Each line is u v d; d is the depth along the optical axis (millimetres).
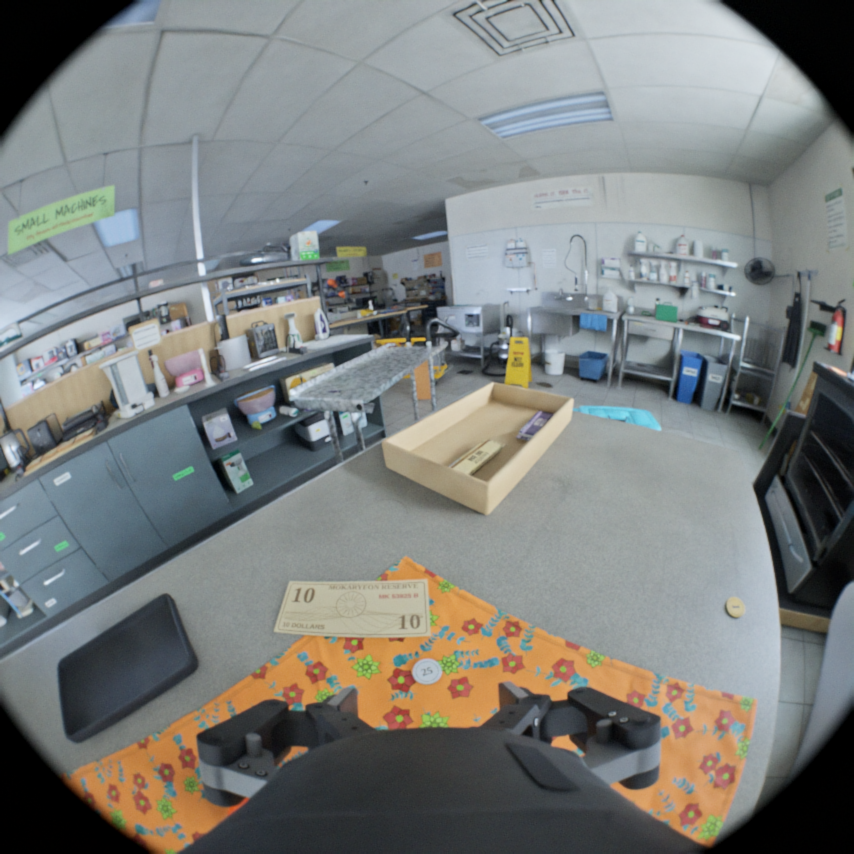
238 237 4070
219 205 2504
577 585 247
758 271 1661
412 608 248
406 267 10001
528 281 3962
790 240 1076
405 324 1501
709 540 242
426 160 2585
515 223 3669
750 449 1639
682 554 241
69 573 691
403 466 449
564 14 399
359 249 6487
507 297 4295
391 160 2503
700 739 70
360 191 3375
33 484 562
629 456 433
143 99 458
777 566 651
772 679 71
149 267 3557
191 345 1648
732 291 2119
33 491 560
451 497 396
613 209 2715
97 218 853
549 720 74
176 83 501
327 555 318
